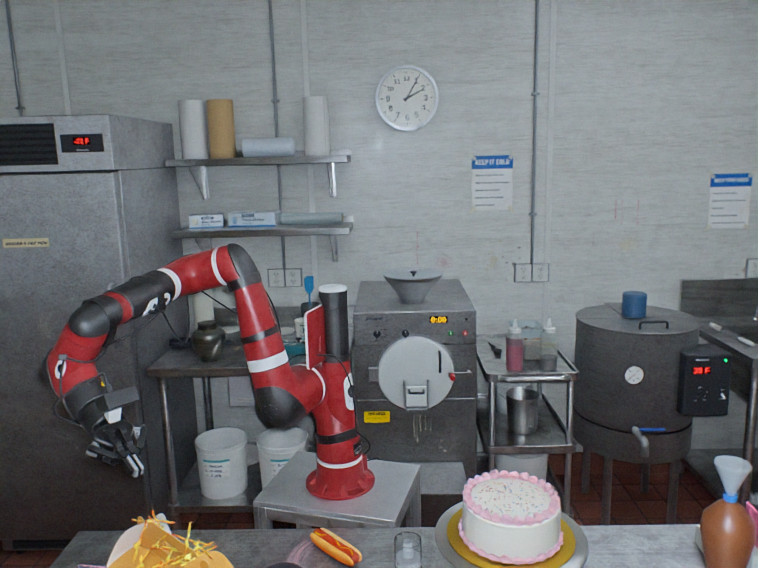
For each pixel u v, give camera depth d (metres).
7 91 3.161
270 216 3.090
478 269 3.282
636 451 2.806
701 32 3.041
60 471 2.727
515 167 3.180
